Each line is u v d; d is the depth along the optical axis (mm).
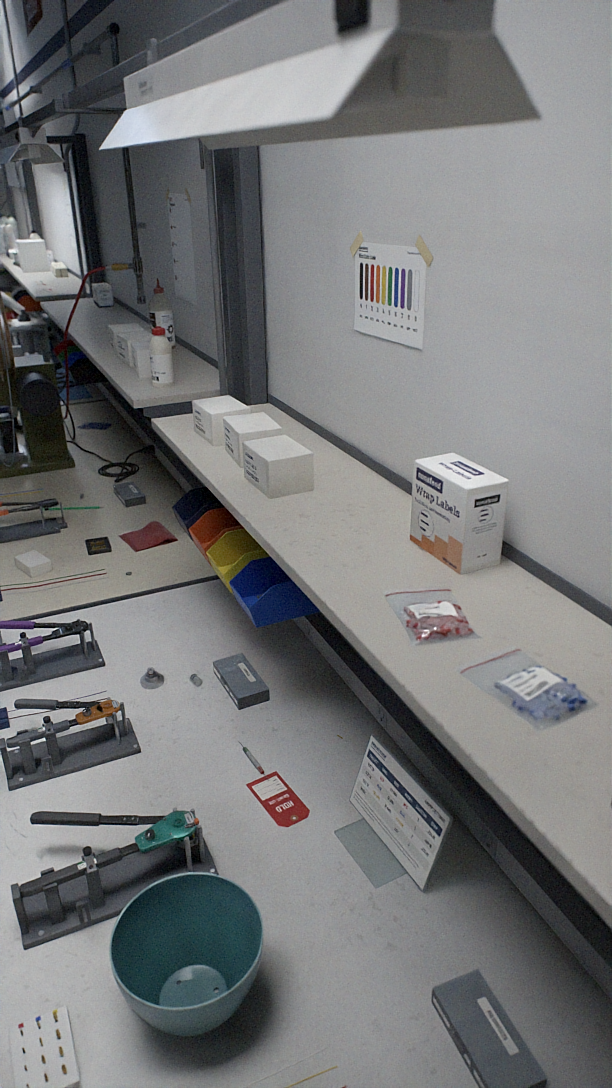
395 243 1147
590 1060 893
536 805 636
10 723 1458
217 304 1709
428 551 1052
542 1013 944
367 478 1309
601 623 885
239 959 978
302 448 1256
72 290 3443
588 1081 873
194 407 1522
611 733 714
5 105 5226
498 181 915
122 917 940
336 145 1249
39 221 4674
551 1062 892
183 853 1159
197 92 687
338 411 1438
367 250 1224
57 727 1315
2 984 989
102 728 1422
